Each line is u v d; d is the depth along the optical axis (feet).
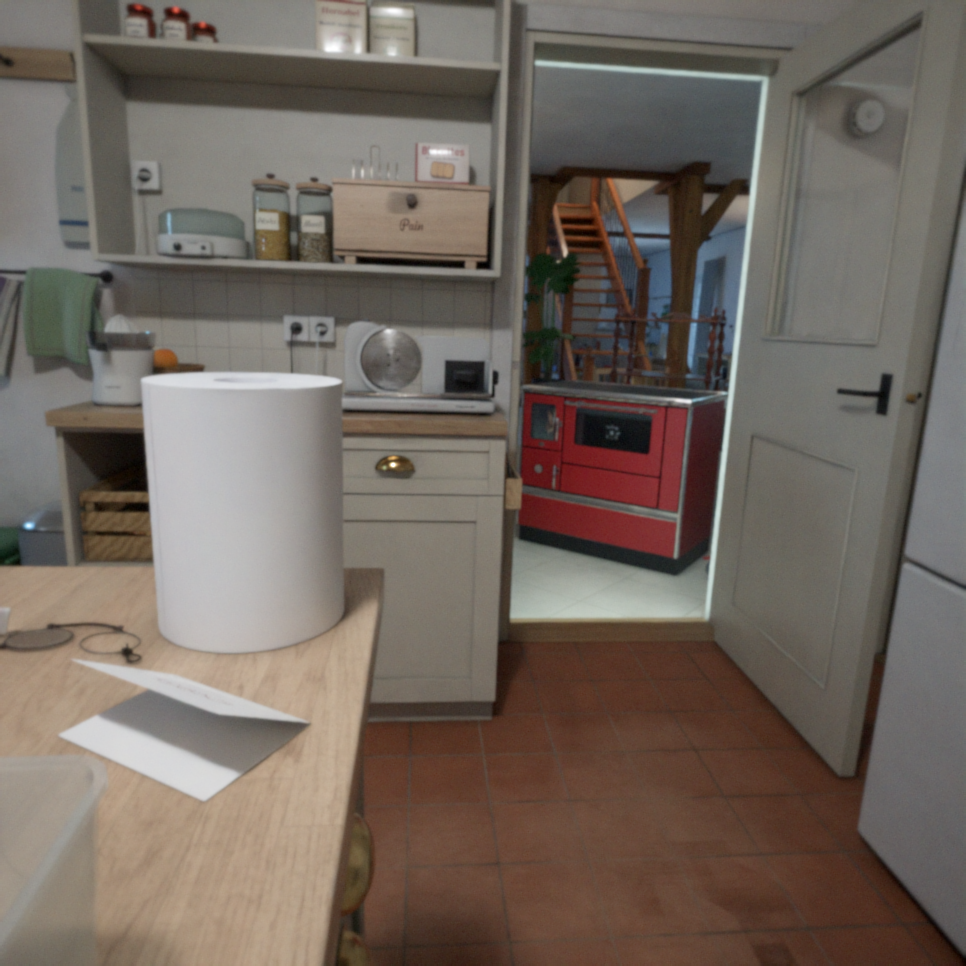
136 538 6.133
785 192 7.280
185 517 1.706
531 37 7.170
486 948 4.363
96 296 7.348
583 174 23.138
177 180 7.116
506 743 6.506
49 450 7.645
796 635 6.885
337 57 6.238
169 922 0.984
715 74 7.920
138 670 1.518
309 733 1.443
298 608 1.817
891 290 5.566
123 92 6.865
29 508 7.761
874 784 5.112
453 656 6.486
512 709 7.085
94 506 6.081
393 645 6.411
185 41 6.109
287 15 6.882
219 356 7.580
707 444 11.386
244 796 1.247
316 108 7.082
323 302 7.551
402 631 6.389
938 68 5.091
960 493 4.340
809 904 4.787
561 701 7.269
